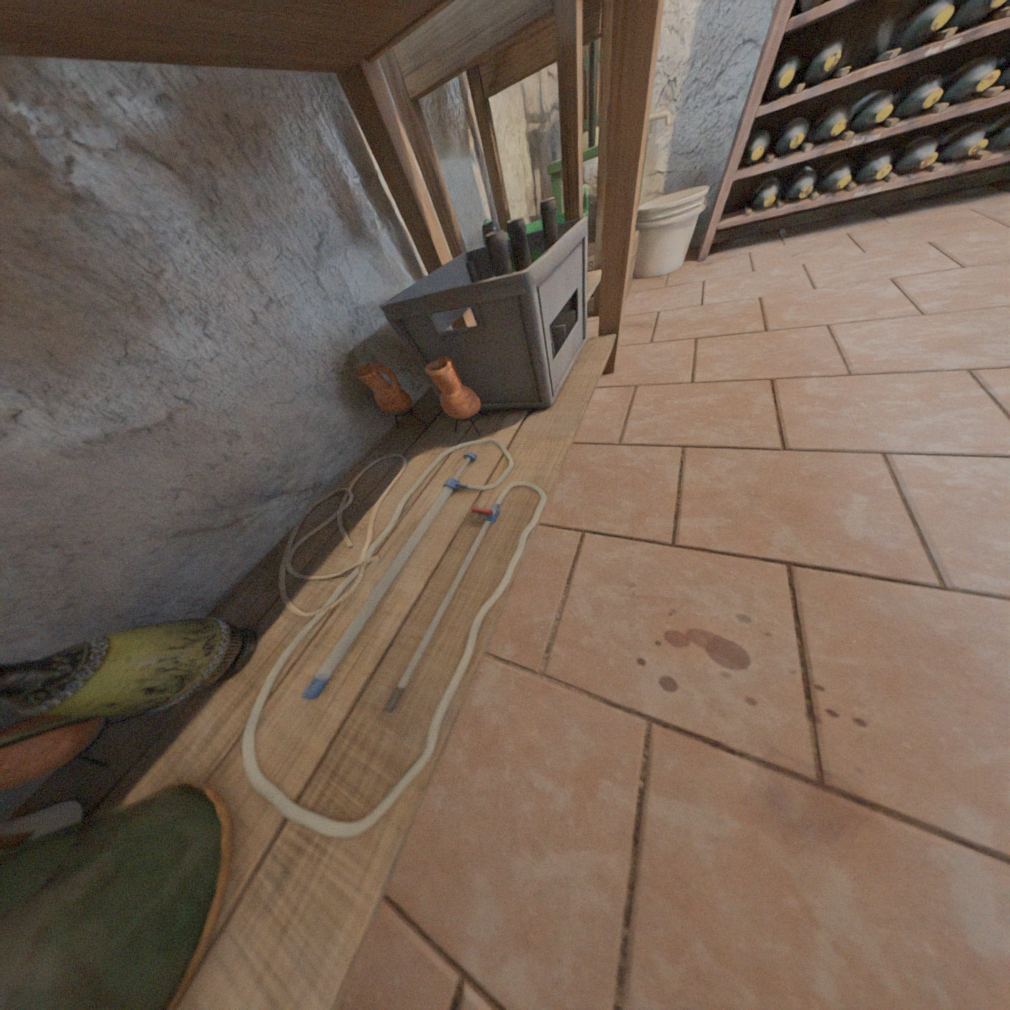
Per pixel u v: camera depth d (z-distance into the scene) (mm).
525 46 616
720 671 342
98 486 348
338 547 468
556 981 240
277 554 497
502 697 382
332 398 589
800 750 287
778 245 1124
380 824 238
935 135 927
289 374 505
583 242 508
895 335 632
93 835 213
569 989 236
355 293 575
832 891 235
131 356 349
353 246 551
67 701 246
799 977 216
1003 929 208
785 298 852
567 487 593
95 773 328
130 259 331
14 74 255
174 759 316
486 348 468
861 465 460
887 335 639
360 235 559
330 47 366
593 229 1400
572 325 606
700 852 263
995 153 854
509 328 421
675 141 1091
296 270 479
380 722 287
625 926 252
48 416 308
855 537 396
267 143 410
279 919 218
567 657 393
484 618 328
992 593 326
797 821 260
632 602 417
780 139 944
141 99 313
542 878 277
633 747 319
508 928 263
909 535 381
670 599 406
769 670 331
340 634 363
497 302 388
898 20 785
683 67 940
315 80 443
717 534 448
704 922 240
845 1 696
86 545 350
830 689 309
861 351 627
